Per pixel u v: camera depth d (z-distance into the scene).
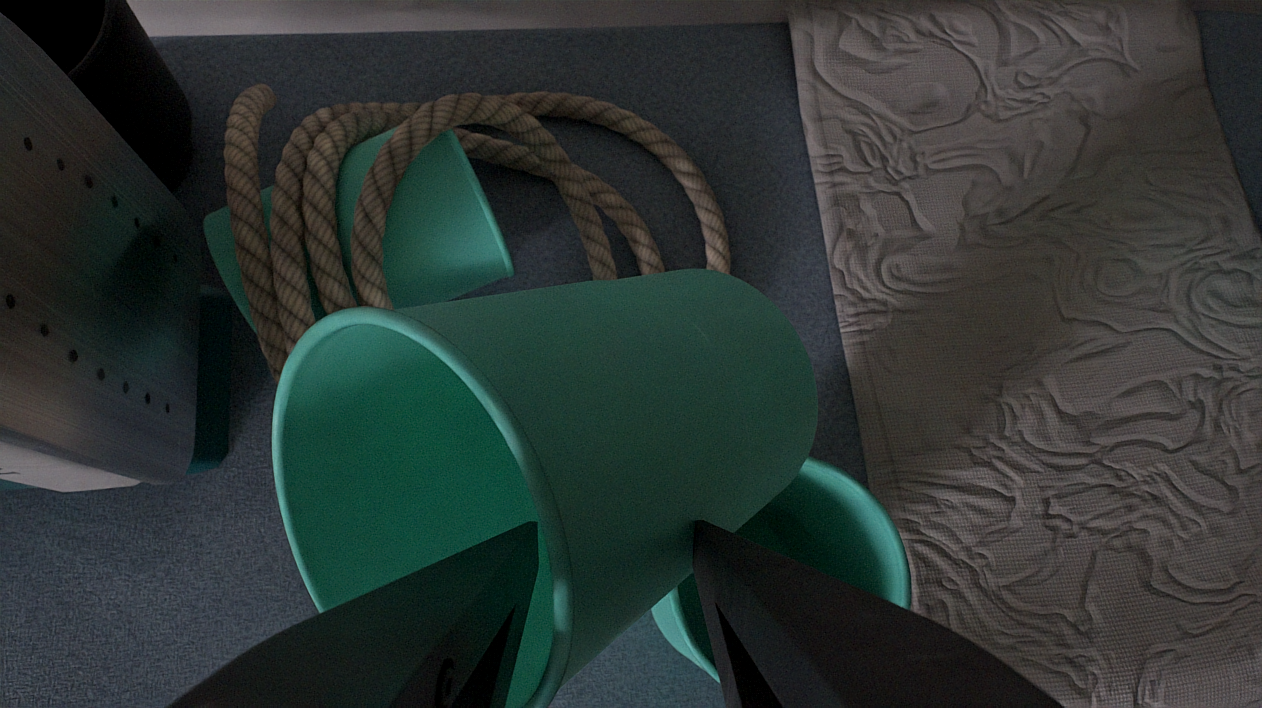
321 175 0.279
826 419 0.357
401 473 0.171
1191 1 0.561
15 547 0.307
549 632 0.159
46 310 0.211
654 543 0.129
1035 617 0.335
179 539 0.314
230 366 0.336
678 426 0.136
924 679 0.076
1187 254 0.401
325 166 0.281
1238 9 0.576
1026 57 0.421
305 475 0.154
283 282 0.271
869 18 0.412
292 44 0.385
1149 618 0.339
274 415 0.146
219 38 0.384
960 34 0.417
